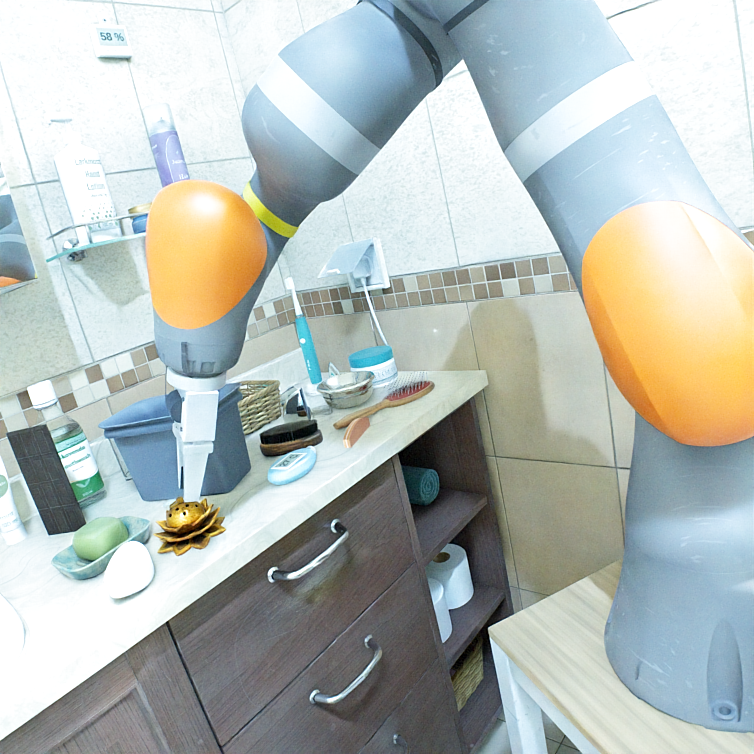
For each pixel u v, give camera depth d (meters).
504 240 1.025
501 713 1.356
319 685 0.827
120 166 1.084
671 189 0.427
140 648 0.621
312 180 0.545
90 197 0.934
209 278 0.575
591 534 1.117
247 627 0.732
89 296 1.042
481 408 1.185
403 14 0.524
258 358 1.339
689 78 0.758
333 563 0.852
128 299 1.100
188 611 0.668
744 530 0.490
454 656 1.106
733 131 0.747
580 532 1.132
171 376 0.646
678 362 0.417
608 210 0.448
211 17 1.232
